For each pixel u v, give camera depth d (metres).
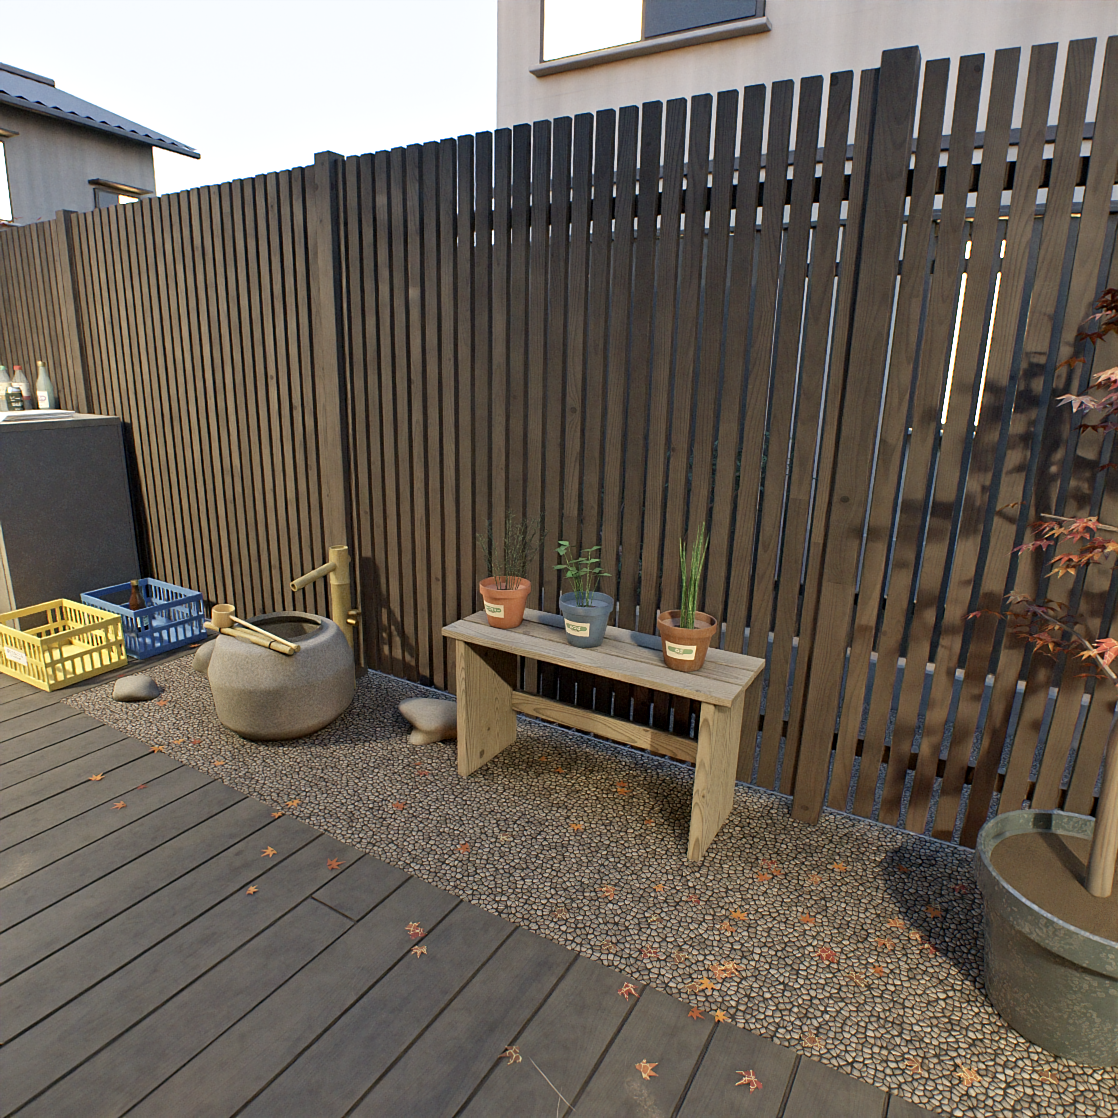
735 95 1.590
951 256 1.449
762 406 1.716
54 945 1.403
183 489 3.011
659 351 1.818
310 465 2.571
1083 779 1.530
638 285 1.807
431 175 2.047
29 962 1.358
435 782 2.027
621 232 1.798
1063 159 1.317
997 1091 1.143
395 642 2.544
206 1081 1.142
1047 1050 1.210
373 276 2.236
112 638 2.753
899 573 1.640
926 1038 1.245
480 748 2.094
